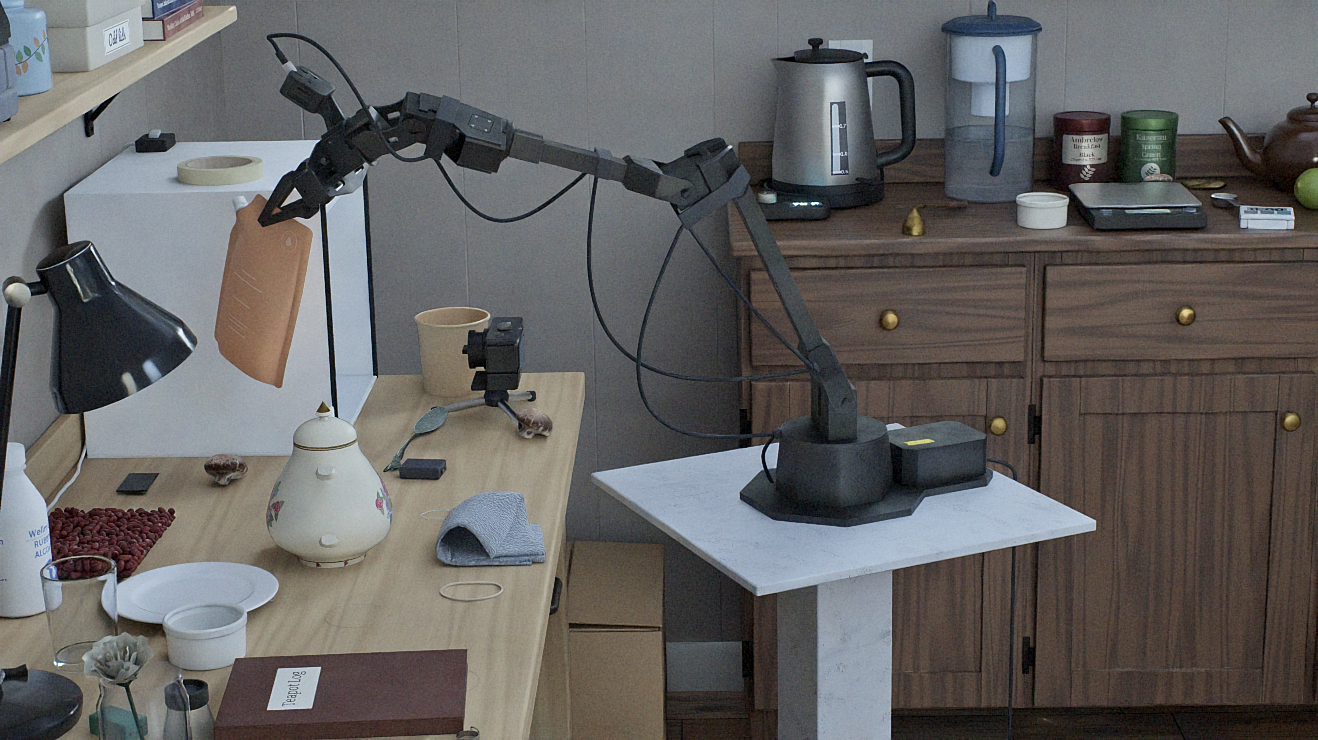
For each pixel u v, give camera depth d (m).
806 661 2.641
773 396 3.298
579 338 3.725
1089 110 3.615
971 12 3.576
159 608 2.188
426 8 3.584
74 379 1.875
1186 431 3.313
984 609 3.382
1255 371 3.300
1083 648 3.405
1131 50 3.589
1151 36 3.583
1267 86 3.602
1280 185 3.491
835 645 2.620
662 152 3.641
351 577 2.289
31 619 2.194
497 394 2.807
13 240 2.495
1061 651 3.398
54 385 1.895
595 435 3.769
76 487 2.585
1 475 1.912
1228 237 3.211
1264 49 3.586
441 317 2.970
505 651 2.095
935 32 3.585
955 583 3.380
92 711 1.981
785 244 3.221
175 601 2.205
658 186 2.448
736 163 2.483
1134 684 3.411
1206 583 3.375
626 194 3.660
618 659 3.412
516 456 2.667
